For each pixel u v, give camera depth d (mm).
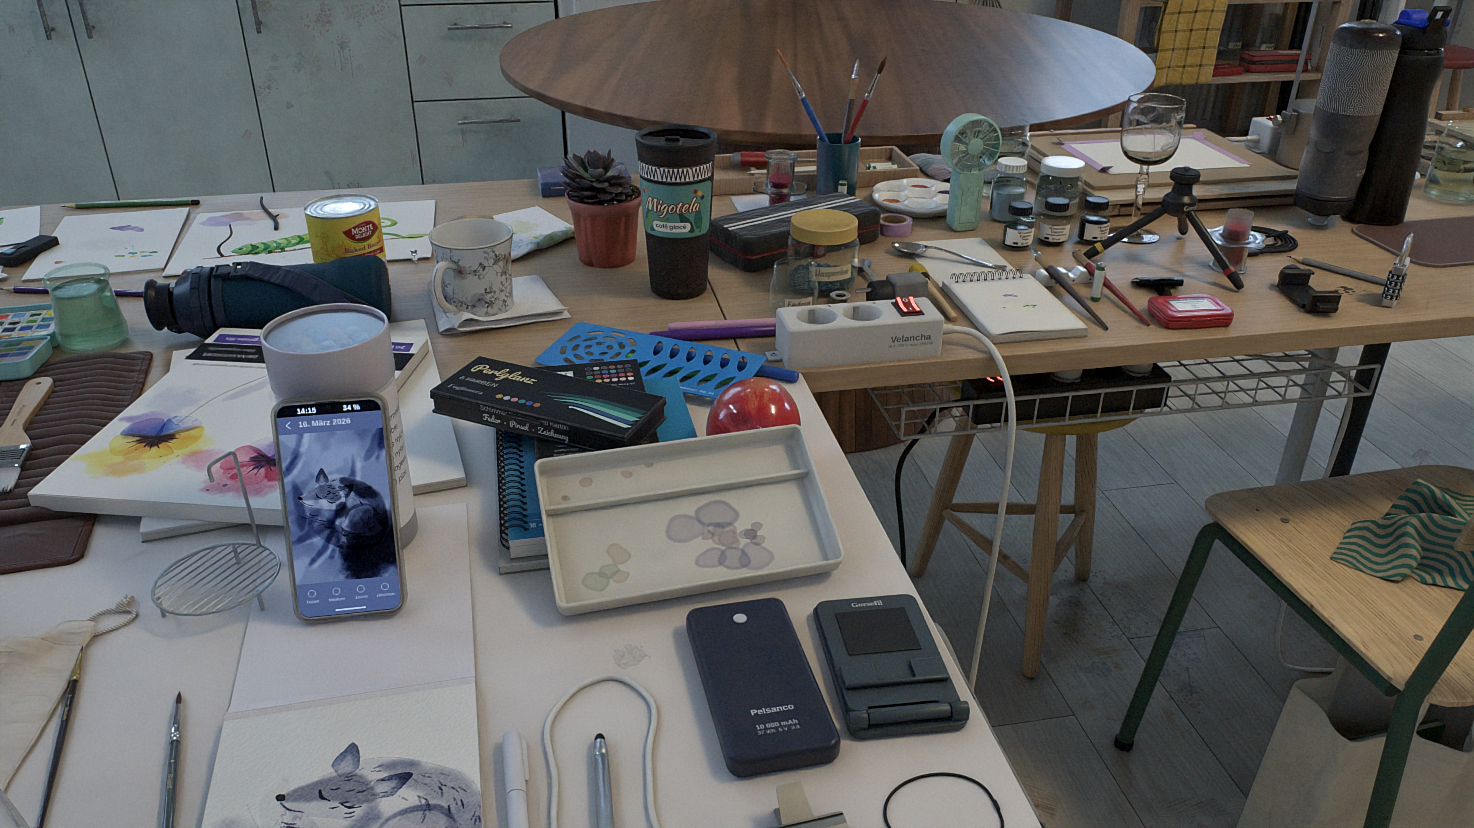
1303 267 1334
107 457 903
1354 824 1393
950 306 1229
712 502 834
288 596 786
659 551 805
